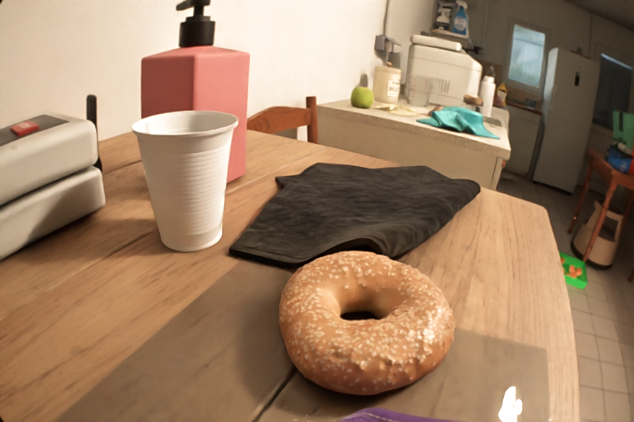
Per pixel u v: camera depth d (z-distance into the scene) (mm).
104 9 363
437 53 1292
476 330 175
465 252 252
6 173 153
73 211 221
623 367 1029
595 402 896
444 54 1280
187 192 196
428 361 131
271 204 278
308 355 131
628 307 1453
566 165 3202
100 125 442
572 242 2141
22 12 238
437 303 152
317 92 1039
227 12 598
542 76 3497
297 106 961
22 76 284
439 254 247
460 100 1325
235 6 610
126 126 491
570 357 148
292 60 864
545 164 3338
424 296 156
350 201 293
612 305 1490
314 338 135
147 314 162
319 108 1043
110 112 452
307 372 131
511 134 3533
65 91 362
